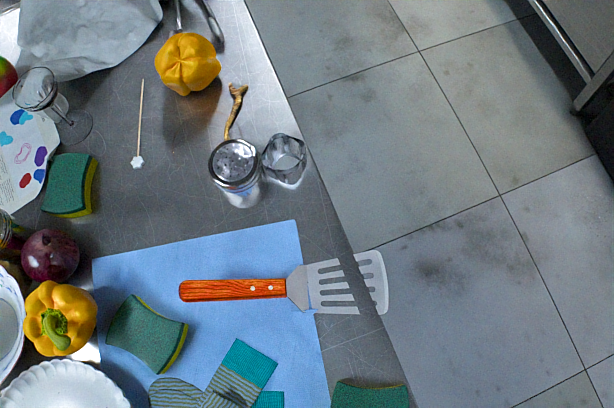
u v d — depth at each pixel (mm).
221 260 608
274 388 551
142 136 677
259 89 689
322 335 570
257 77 696
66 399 537
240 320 580
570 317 1352
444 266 1432
